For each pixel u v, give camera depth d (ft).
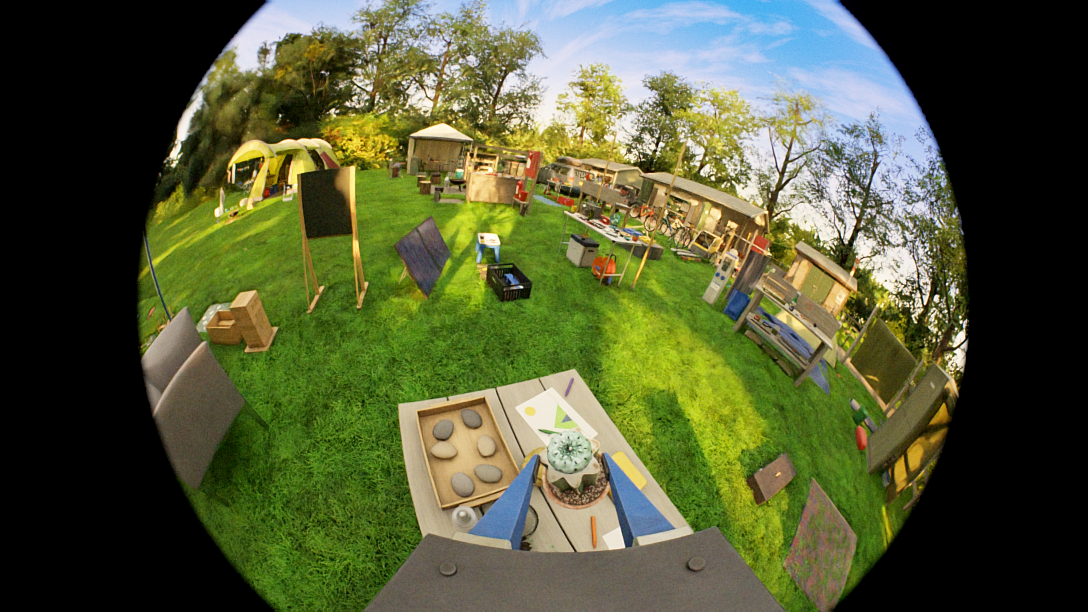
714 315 10.870
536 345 6.257
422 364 4.788
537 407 2.214
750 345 9.066
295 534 0.979
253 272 4.823
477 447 1.710
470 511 1.080
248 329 2.766
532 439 1.914
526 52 39.885
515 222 16.024
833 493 2.385
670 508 1.473
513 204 19.434
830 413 5.565
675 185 36.433
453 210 15.642
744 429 4.953
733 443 4.452
